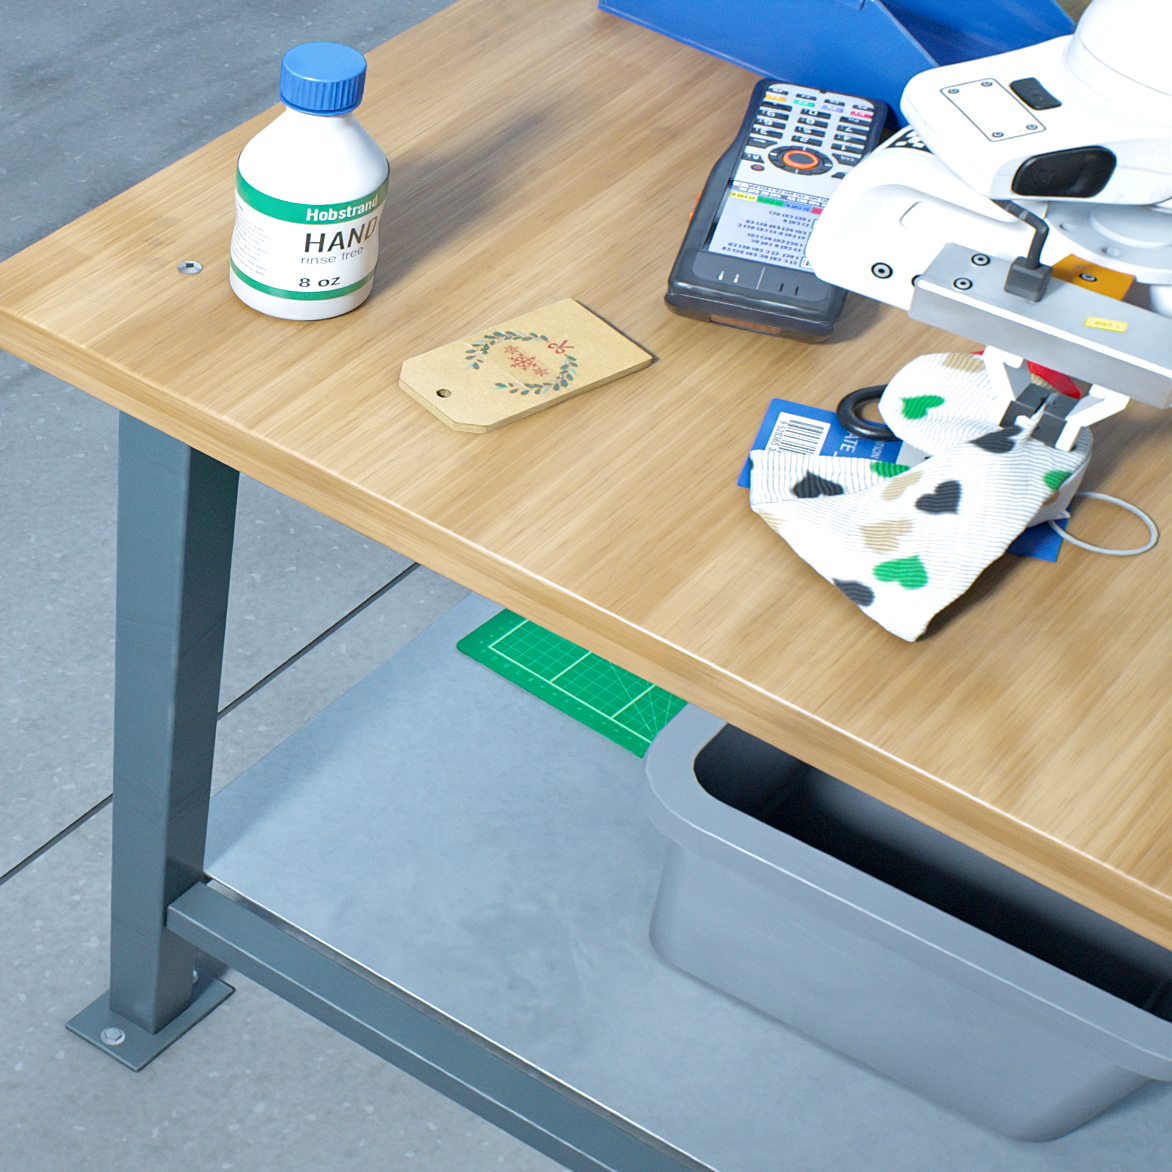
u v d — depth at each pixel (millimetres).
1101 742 788
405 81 1075
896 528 837
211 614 1174
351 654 1866
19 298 955
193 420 917
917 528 833
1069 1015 1108
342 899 1424
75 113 2409
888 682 808
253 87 2449
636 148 1039
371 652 1868
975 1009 1204
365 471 883
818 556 838
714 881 1271
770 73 1080
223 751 1791
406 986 1377
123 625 1187
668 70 1087
